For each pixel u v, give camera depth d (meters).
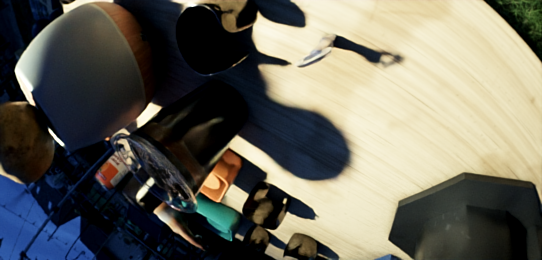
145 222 1.600
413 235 0.251
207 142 0.183
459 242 0.162
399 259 0.327
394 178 0.215
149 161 0.175
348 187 0.256
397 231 0.260
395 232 0.263
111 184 0.471
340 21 0.135
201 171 0.179
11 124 0.100
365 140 0.200
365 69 0.153
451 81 0.125
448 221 0.190
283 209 0.304
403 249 0.284
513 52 0.084
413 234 0.250
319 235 0.377
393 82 0.149
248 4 0.138
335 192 0.273
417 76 0.137
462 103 0.131
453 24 0.099
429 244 0.195
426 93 0.142
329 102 0.188
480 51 0.099
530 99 0.093
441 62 0.120
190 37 0.157
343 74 0.164
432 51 0.119
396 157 0.196
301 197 0.314
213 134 0.189
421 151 0.178
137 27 0.178
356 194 0.259
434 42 0.114
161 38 0.209
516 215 0.150
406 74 0.140
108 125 0.193
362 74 0.157
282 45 0.168
